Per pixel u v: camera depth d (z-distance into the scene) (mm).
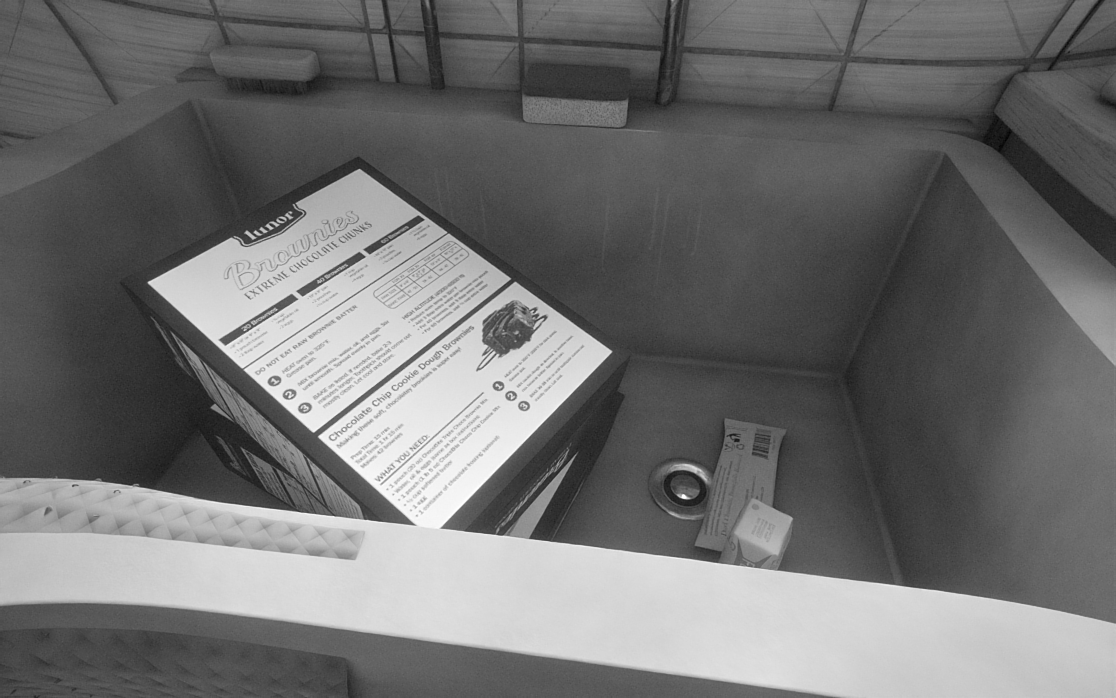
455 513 348
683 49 583
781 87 593
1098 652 231
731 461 611
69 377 492
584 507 587
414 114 575
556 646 224
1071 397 366
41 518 257
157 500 262
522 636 226
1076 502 357
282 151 618
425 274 446
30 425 470
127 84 674
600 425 505
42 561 246
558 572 244
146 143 543
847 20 550
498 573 244
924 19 544
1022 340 412
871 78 579
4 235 444
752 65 583
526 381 406
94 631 250
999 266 444
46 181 465
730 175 578
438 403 387
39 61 675
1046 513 377
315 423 367
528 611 233
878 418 619
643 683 227
